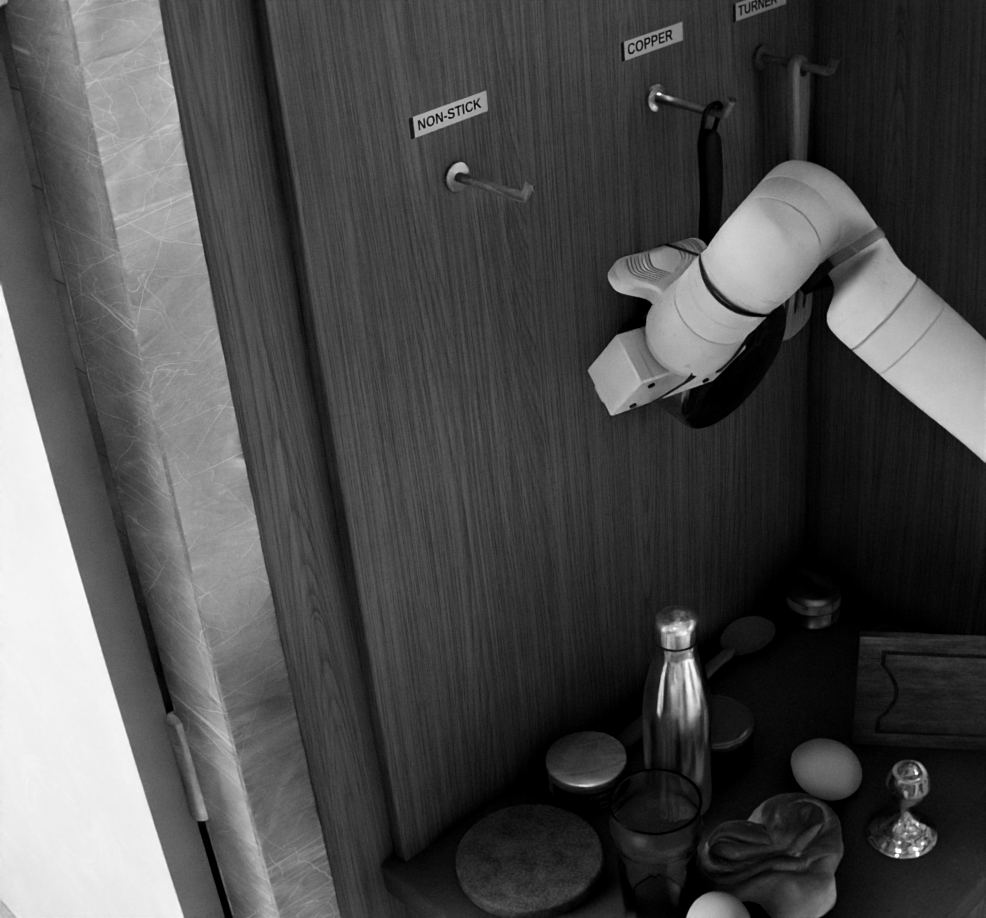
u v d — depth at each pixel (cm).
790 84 144.3
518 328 136.7
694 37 139.6
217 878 187.3
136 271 108.3
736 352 116.5
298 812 140.3
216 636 125.8
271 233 116.3
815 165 104.5
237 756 132.3
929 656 153.1
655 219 144.7
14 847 203.4
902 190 152.2
